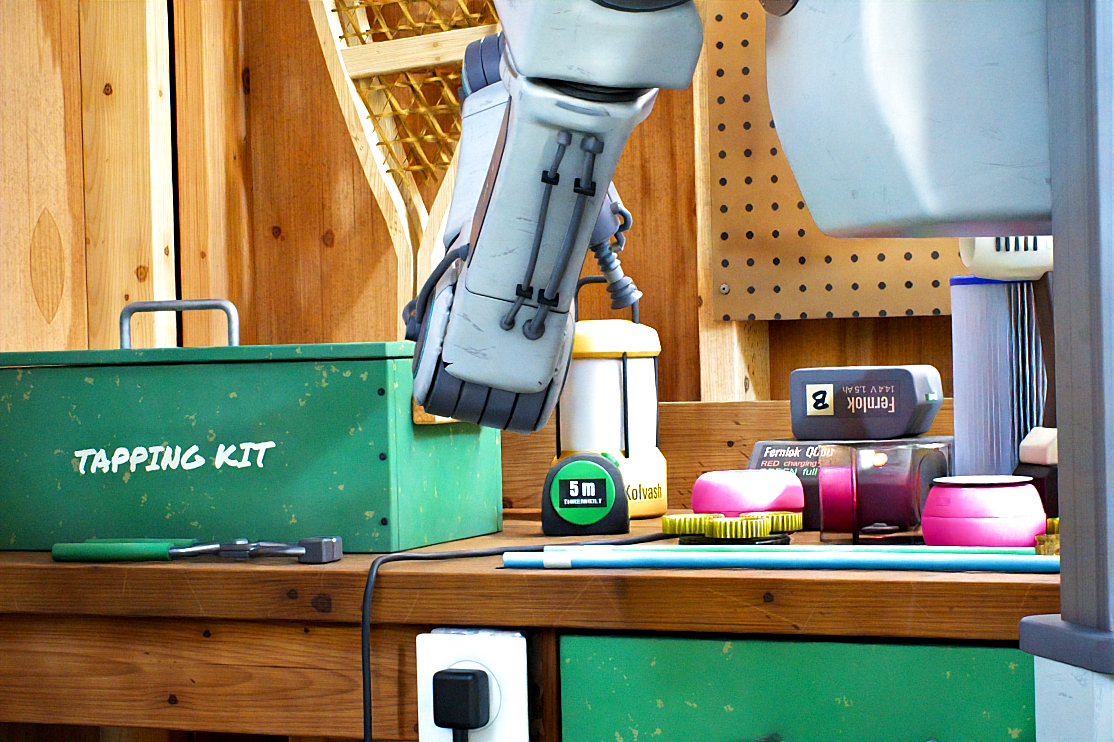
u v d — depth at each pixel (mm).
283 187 2749
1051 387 1930
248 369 2052
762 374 2498
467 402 1541
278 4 2746
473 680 1787
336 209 2722
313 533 2035
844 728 1726
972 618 1675
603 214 1840
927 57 1265
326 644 1919
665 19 1362
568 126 1396
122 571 1959
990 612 1670
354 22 2598
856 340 2479
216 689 1961
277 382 2043
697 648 1770
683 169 2552
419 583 1849
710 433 2438
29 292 2622
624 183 2579
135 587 1954
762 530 1899
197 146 2691
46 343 2646
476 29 2516
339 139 2718
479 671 1797
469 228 1619
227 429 2060
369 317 2708
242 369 2054
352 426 2020
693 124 2546
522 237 1459
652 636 1791
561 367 1535
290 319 2750
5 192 2590
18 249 2607
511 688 1800
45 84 2651
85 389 2107
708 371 2450
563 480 2146
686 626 1761
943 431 2340
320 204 2730
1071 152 1222
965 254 1920
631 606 1778
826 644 1730
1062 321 1237
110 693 2003
